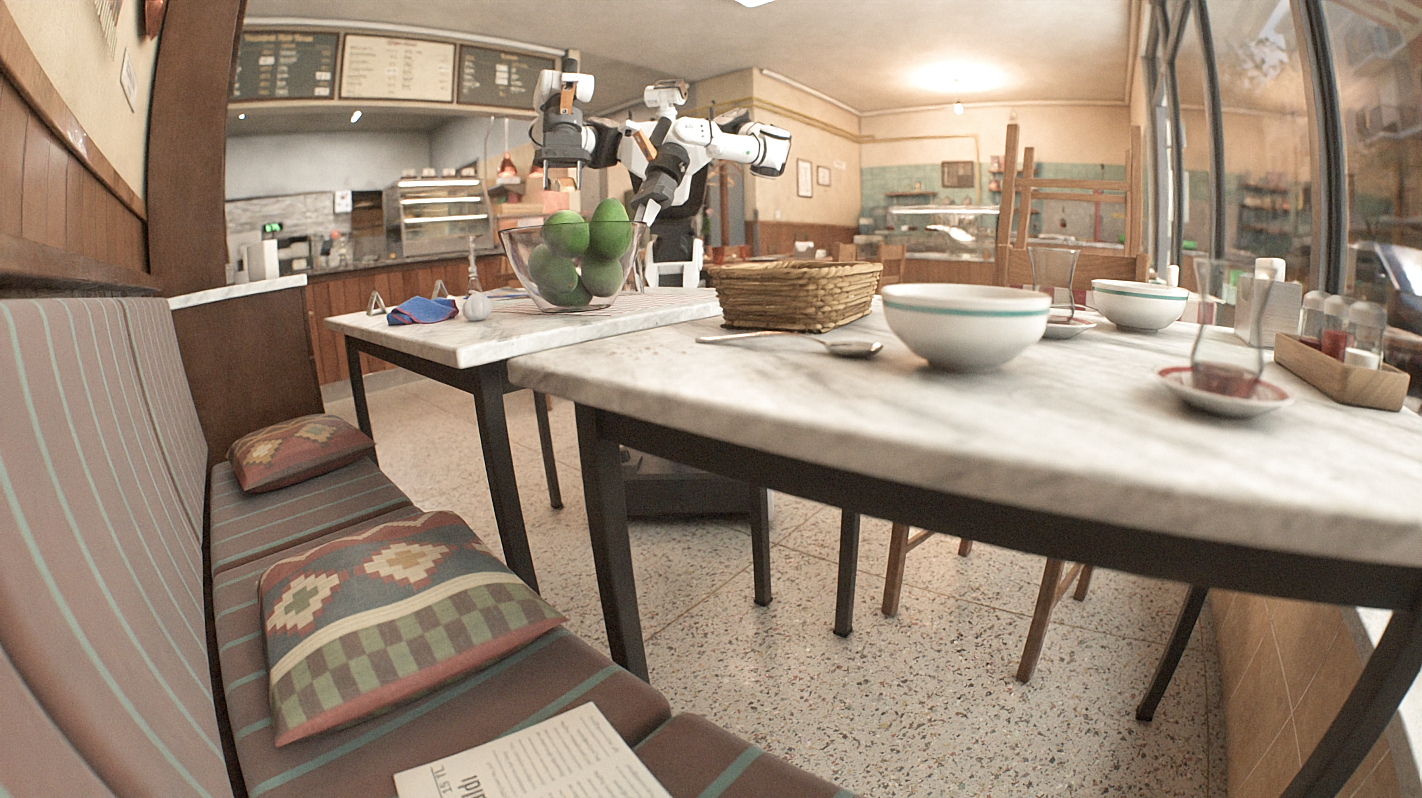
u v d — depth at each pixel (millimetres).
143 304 484
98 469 205
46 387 139
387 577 435
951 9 3465
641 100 6042
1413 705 160
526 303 1028
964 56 4510
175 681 202
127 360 354
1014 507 283
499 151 5111
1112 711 779
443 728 360
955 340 352
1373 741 129
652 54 4585
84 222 317
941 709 879
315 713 287
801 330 572
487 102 3759
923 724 848
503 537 679
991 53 4329
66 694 67
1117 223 5507
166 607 255
